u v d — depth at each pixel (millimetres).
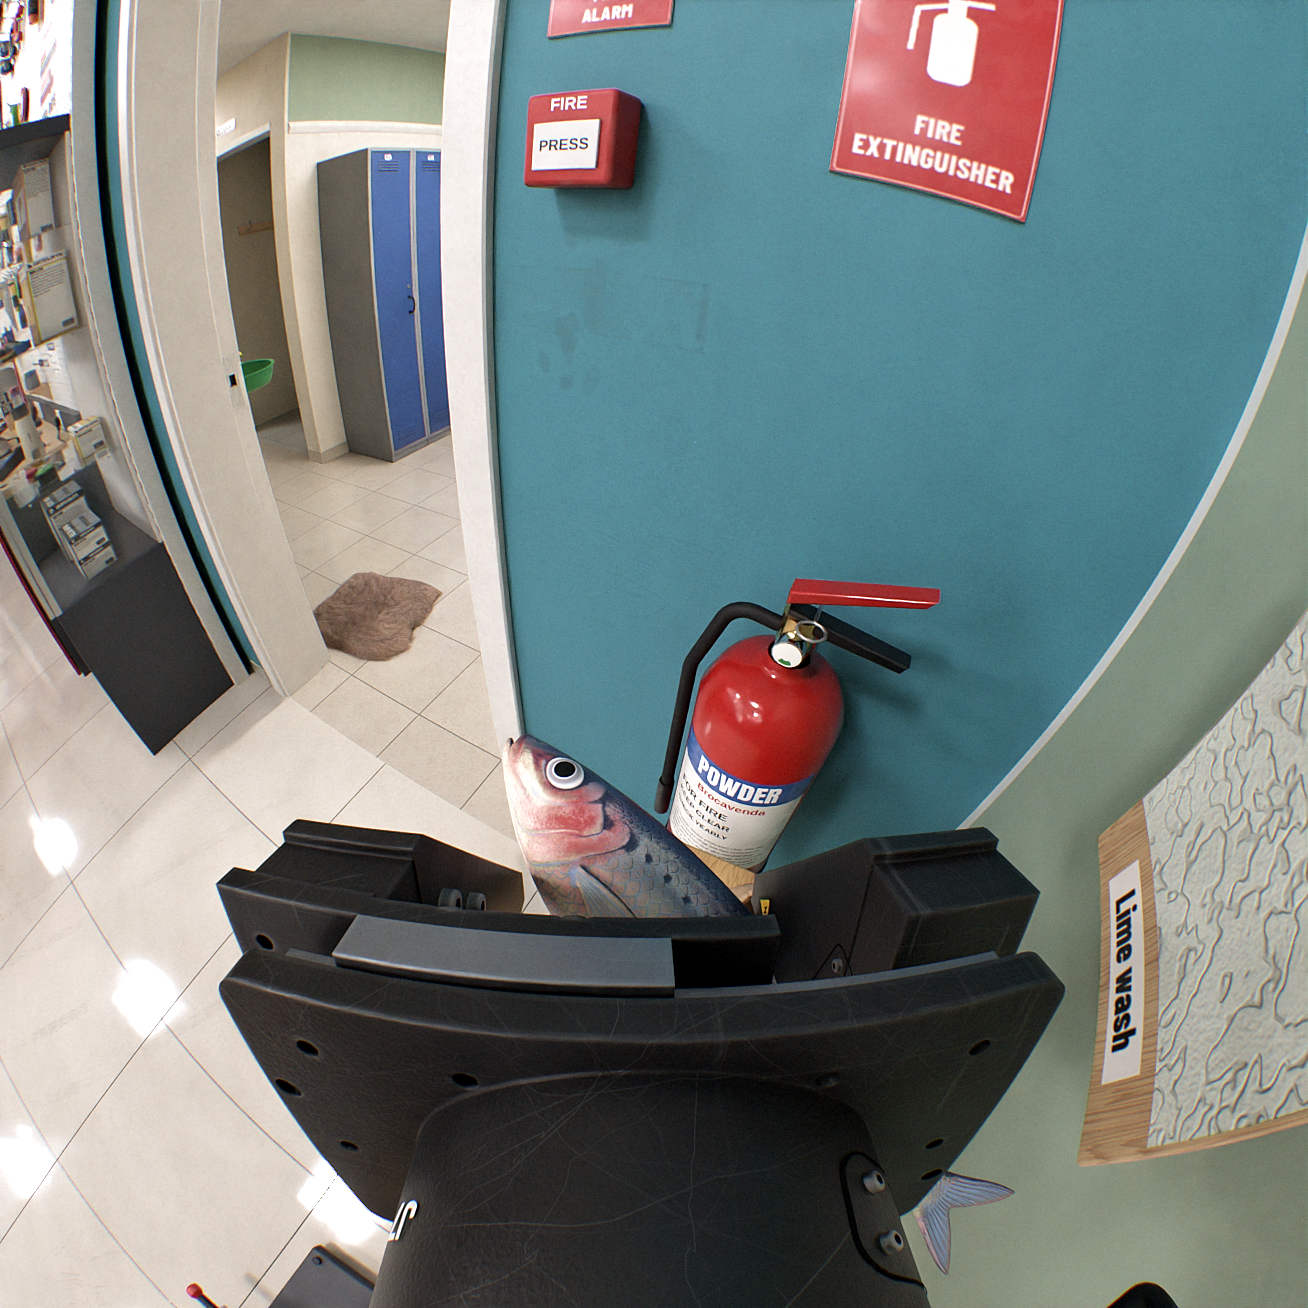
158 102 452
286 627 1521
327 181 1876
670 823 683
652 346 463
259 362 1526
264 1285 416
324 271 2249
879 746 635
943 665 530
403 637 1840
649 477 553
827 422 440
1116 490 350
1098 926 285
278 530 1380
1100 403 319
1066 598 425
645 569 630
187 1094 698
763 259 375
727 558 573
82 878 983
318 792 1386
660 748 828
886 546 485
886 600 400
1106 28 130
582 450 567
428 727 1611
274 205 1851
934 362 369
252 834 1248
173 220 673
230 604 1419
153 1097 654
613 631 717
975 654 505
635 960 57
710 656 669
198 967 940
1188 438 292
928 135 256
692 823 607
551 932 61
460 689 1738
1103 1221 115
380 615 1894
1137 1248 84
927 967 59
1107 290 266
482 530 689
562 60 304
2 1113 383
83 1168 420
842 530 496
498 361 538
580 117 307
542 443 583
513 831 1394
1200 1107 89
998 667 500
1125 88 157
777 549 540
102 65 337
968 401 374
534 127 321
